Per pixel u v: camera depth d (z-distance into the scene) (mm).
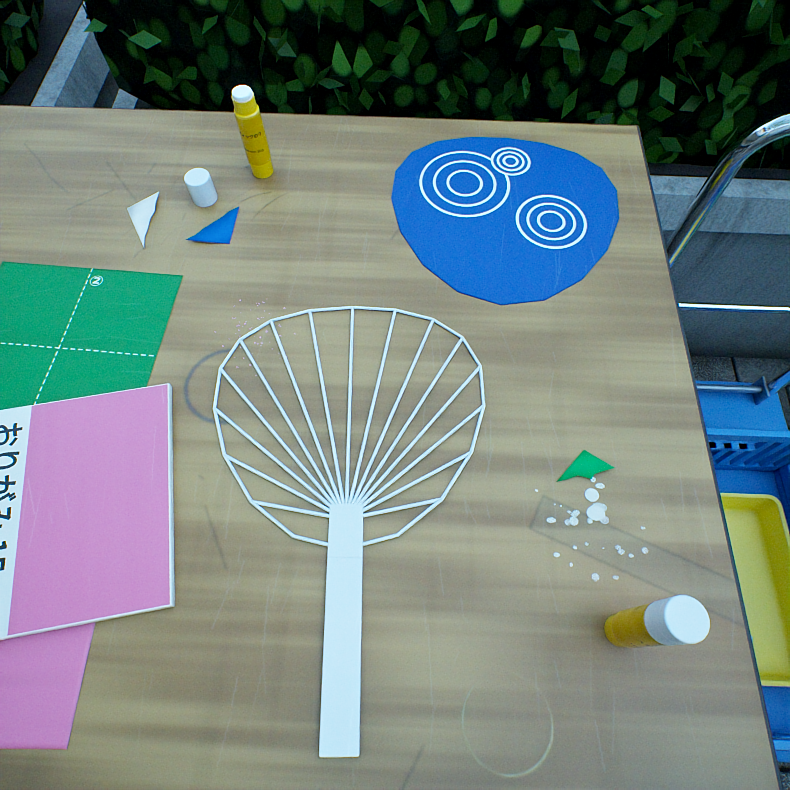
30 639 330
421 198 488
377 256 460
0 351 417
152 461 373
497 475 378
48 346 419
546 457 384
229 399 401
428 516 365
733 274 981
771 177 834
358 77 735
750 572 866
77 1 1017
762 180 836
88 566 343
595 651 330
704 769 305
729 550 358
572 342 425
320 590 344
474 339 426
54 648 328
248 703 317
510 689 321
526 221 477
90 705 315
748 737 311
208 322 430
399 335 426
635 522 365
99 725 311
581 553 356
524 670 326
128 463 372
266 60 723
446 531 361
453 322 432
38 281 446
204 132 524
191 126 527
